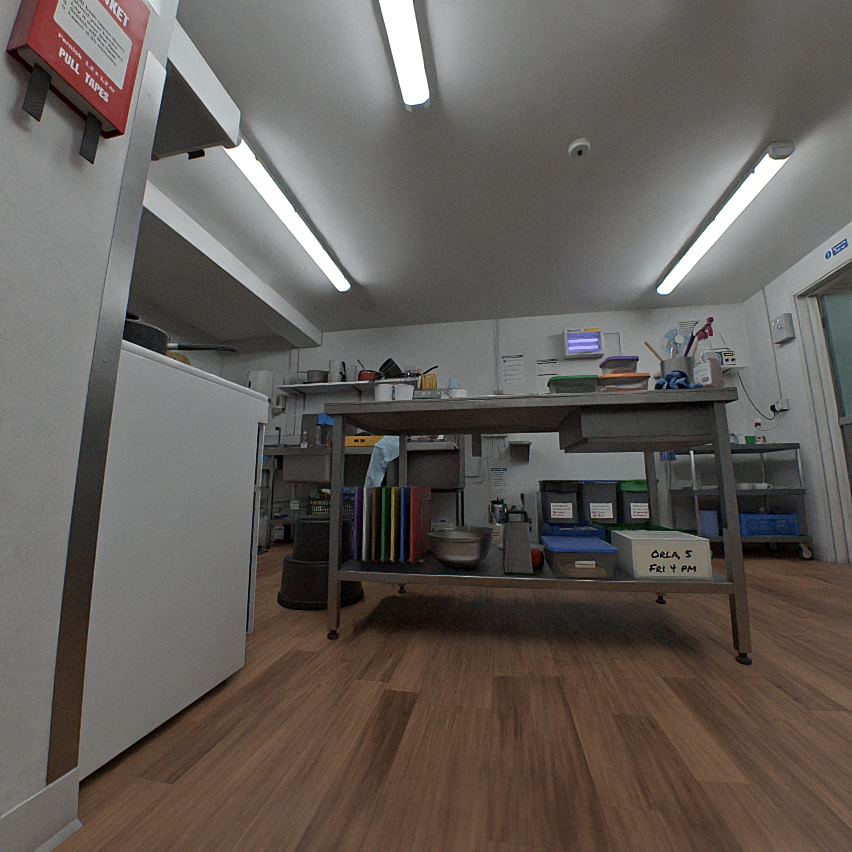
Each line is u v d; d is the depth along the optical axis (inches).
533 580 52.78
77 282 25.71
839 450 105.61
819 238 101.30
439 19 53.53
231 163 78.78
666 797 26.64
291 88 63.43
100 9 25.18
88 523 25.96
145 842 22.91
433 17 53.28
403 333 162.61
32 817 21.26
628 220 96.50
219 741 33.10
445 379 156.11
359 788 28.06
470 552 57.28
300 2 51.23
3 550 21.11
